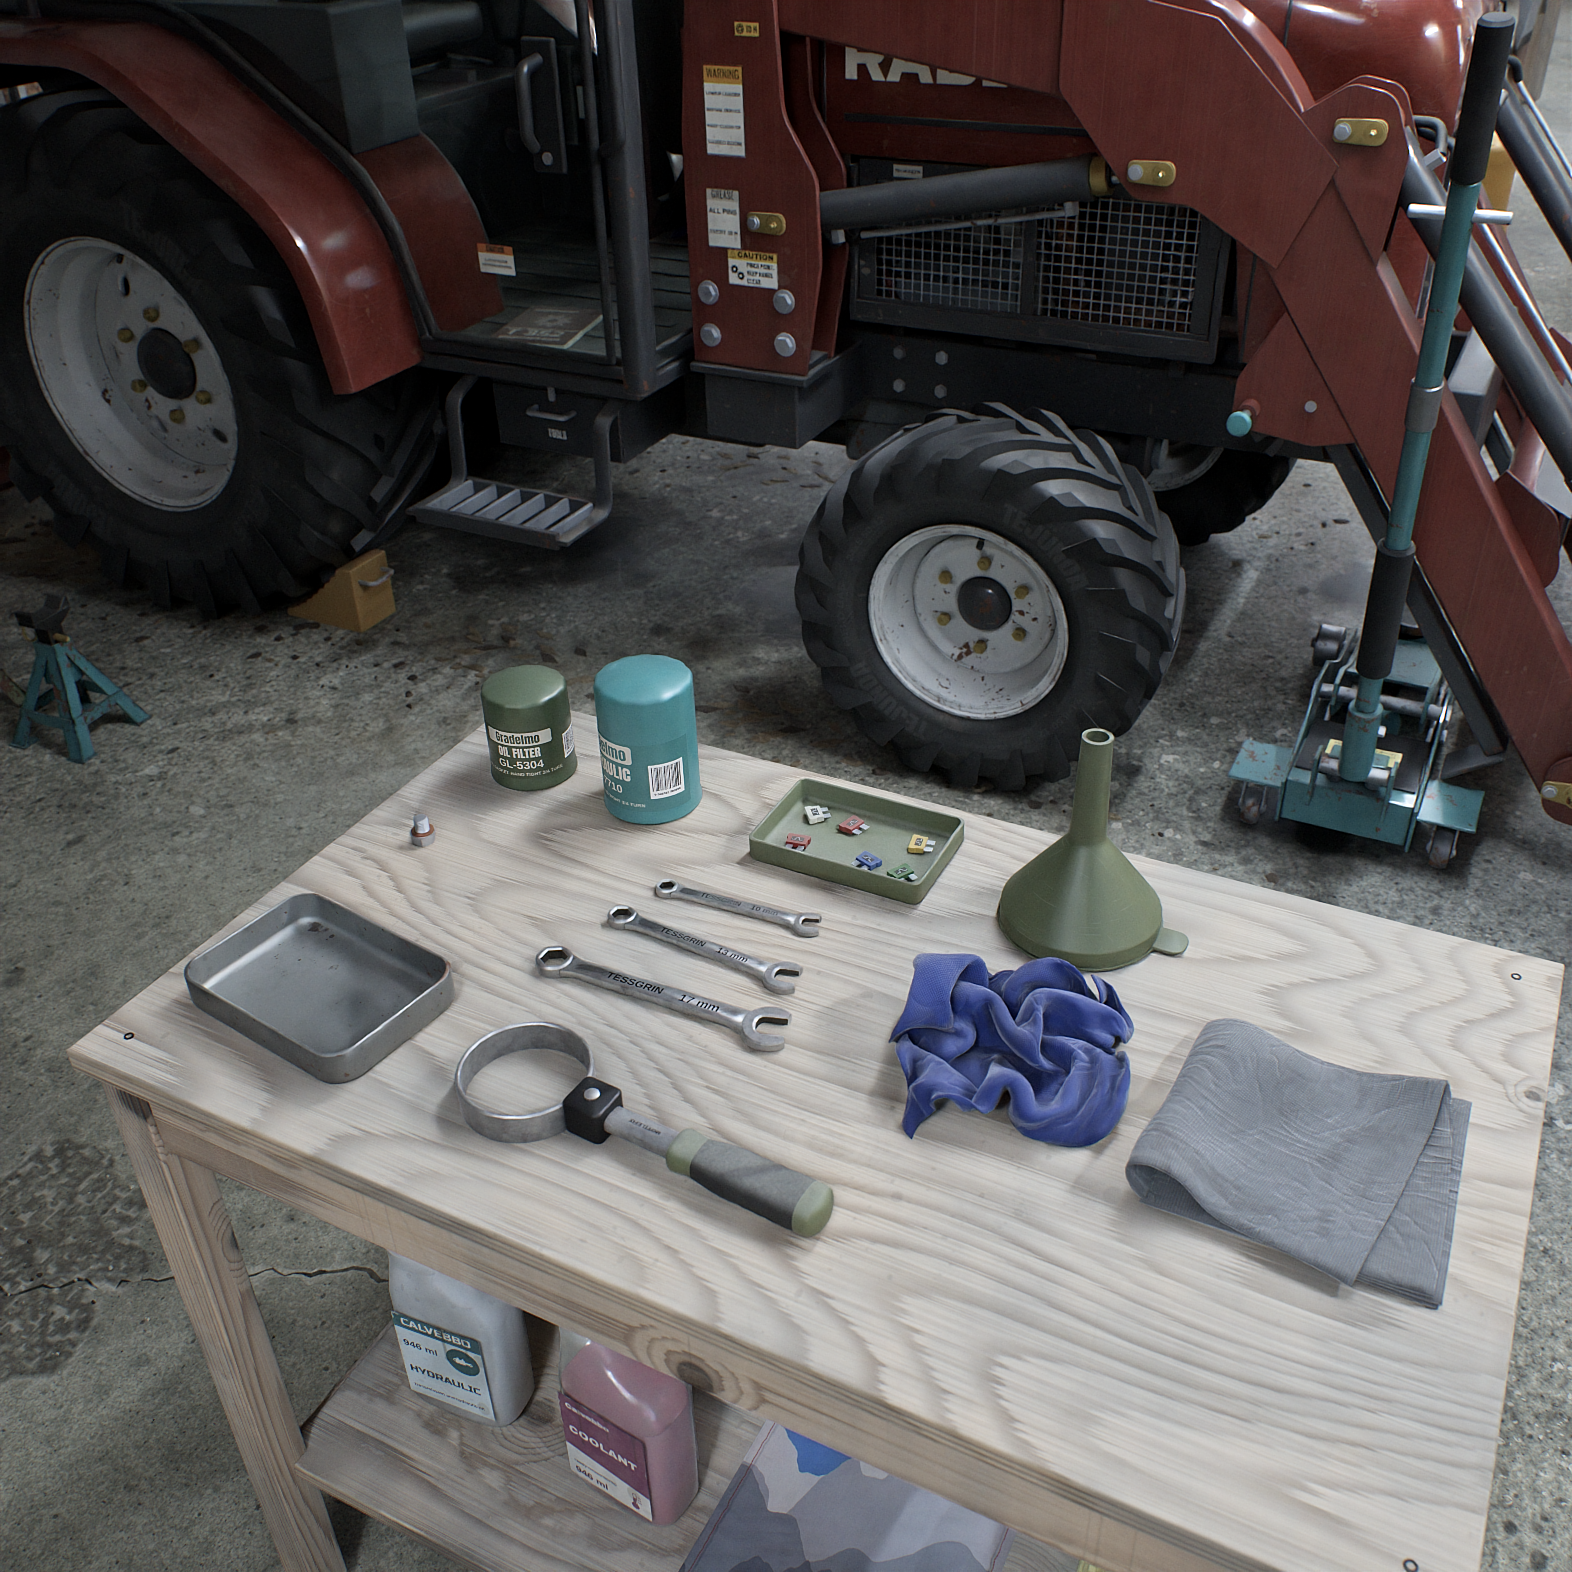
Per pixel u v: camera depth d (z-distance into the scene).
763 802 1.302
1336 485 3.643
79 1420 1.638
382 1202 0.968
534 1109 1.009
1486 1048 1.032
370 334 2.592
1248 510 3.272
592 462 3.895
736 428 2.631
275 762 2.735
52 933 2.341
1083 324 2.434
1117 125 2.111
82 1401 1.657
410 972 1.122
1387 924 1.144
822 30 2.238
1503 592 2.194
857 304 2.587
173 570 3.124
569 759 1.334
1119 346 2.416
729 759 1.361
